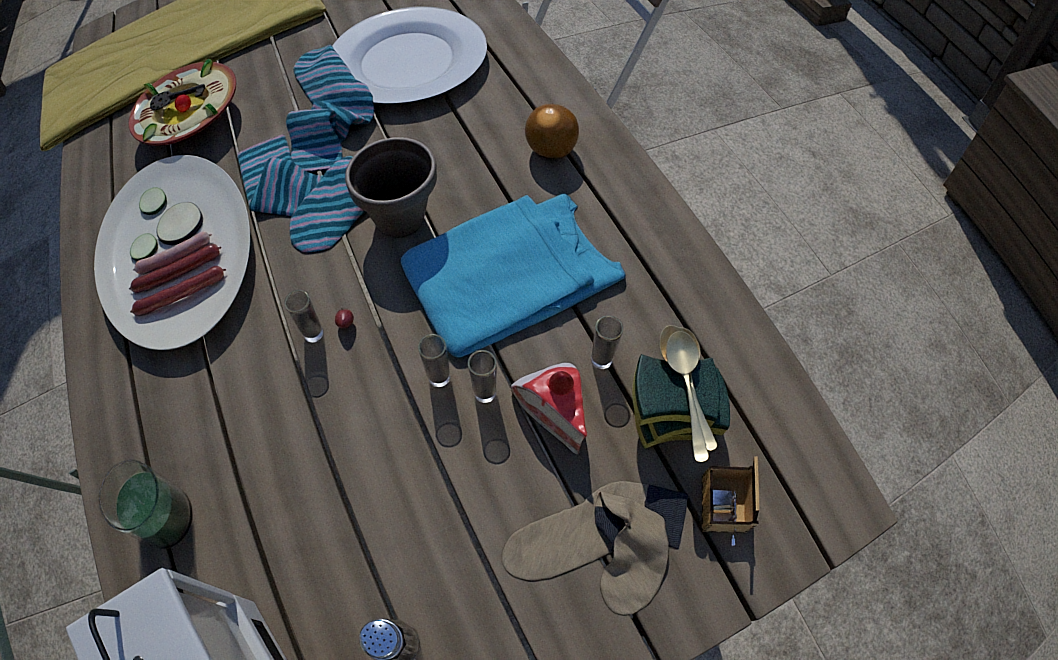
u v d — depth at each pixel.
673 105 2.056
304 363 0.779
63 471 1.435
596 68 2.139
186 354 0.783
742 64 2.183
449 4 1.134
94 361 0.775
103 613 0.407
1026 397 1.556
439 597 0.652
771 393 0.765
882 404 1.554
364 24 1.070
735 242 1.790
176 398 0.753
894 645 1.256
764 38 2.275
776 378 0.774
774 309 1.687
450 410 0.753
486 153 0.942
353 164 0.806
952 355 1.623
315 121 0.914
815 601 1.321
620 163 0.936
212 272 0.806
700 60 2.182
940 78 2.247
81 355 0.779
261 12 1.108
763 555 0.671
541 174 0.923
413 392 0.763
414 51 1.053
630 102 2.056
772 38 2.279
